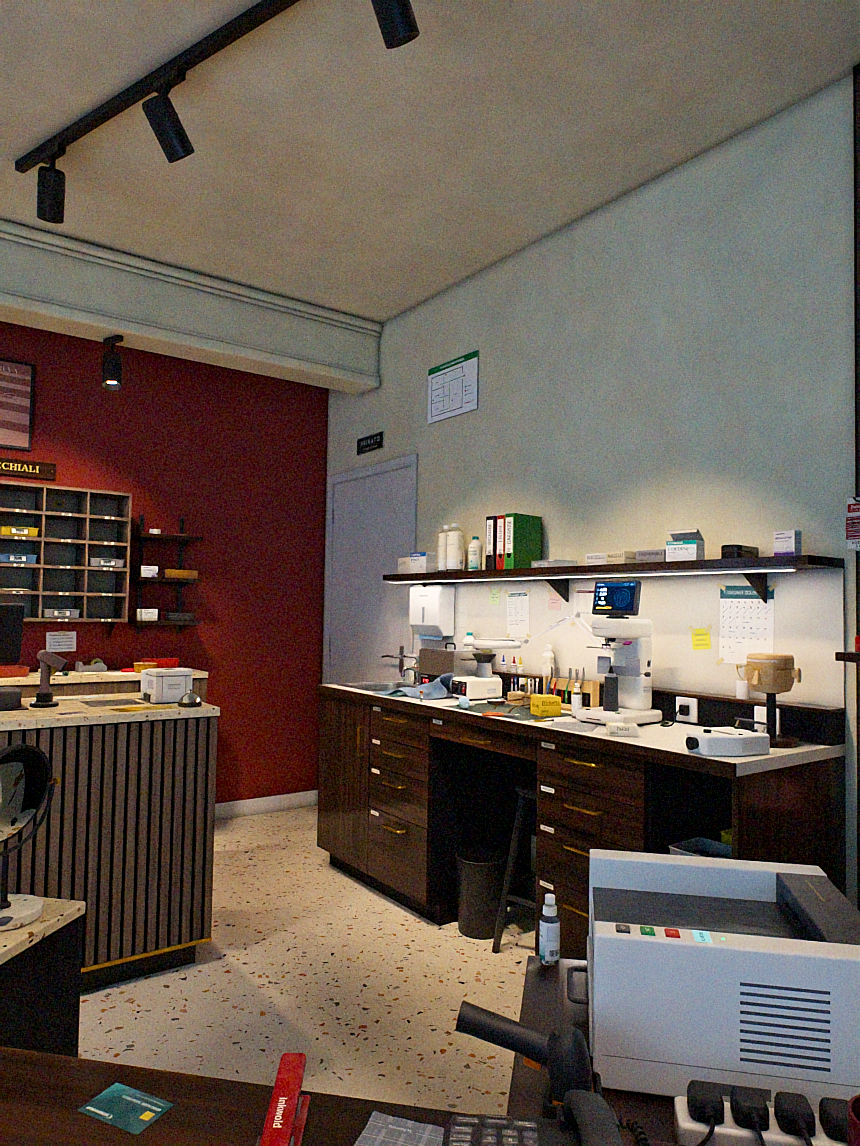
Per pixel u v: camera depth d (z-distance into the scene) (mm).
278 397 4942
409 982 2668
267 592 4866
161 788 2700
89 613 4232
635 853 1284
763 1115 826
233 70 2469
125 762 2613
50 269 3597
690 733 2172
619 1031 949
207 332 4034
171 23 2274
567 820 2509
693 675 2802
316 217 3390
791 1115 822
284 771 4907
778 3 2159
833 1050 903
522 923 3188
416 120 2705
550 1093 893
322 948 2922
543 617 3431
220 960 2808
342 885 3588
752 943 941
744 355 2699
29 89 2578
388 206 3287
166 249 3721
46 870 2481
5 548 3999
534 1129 771
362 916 3231
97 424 4292
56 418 4169
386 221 3415
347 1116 820
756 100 2568
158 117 2393
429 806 3131
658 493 2970
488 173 3025
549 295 3495
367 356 4611
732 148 2768
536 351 3549
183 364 4584
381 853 3384
